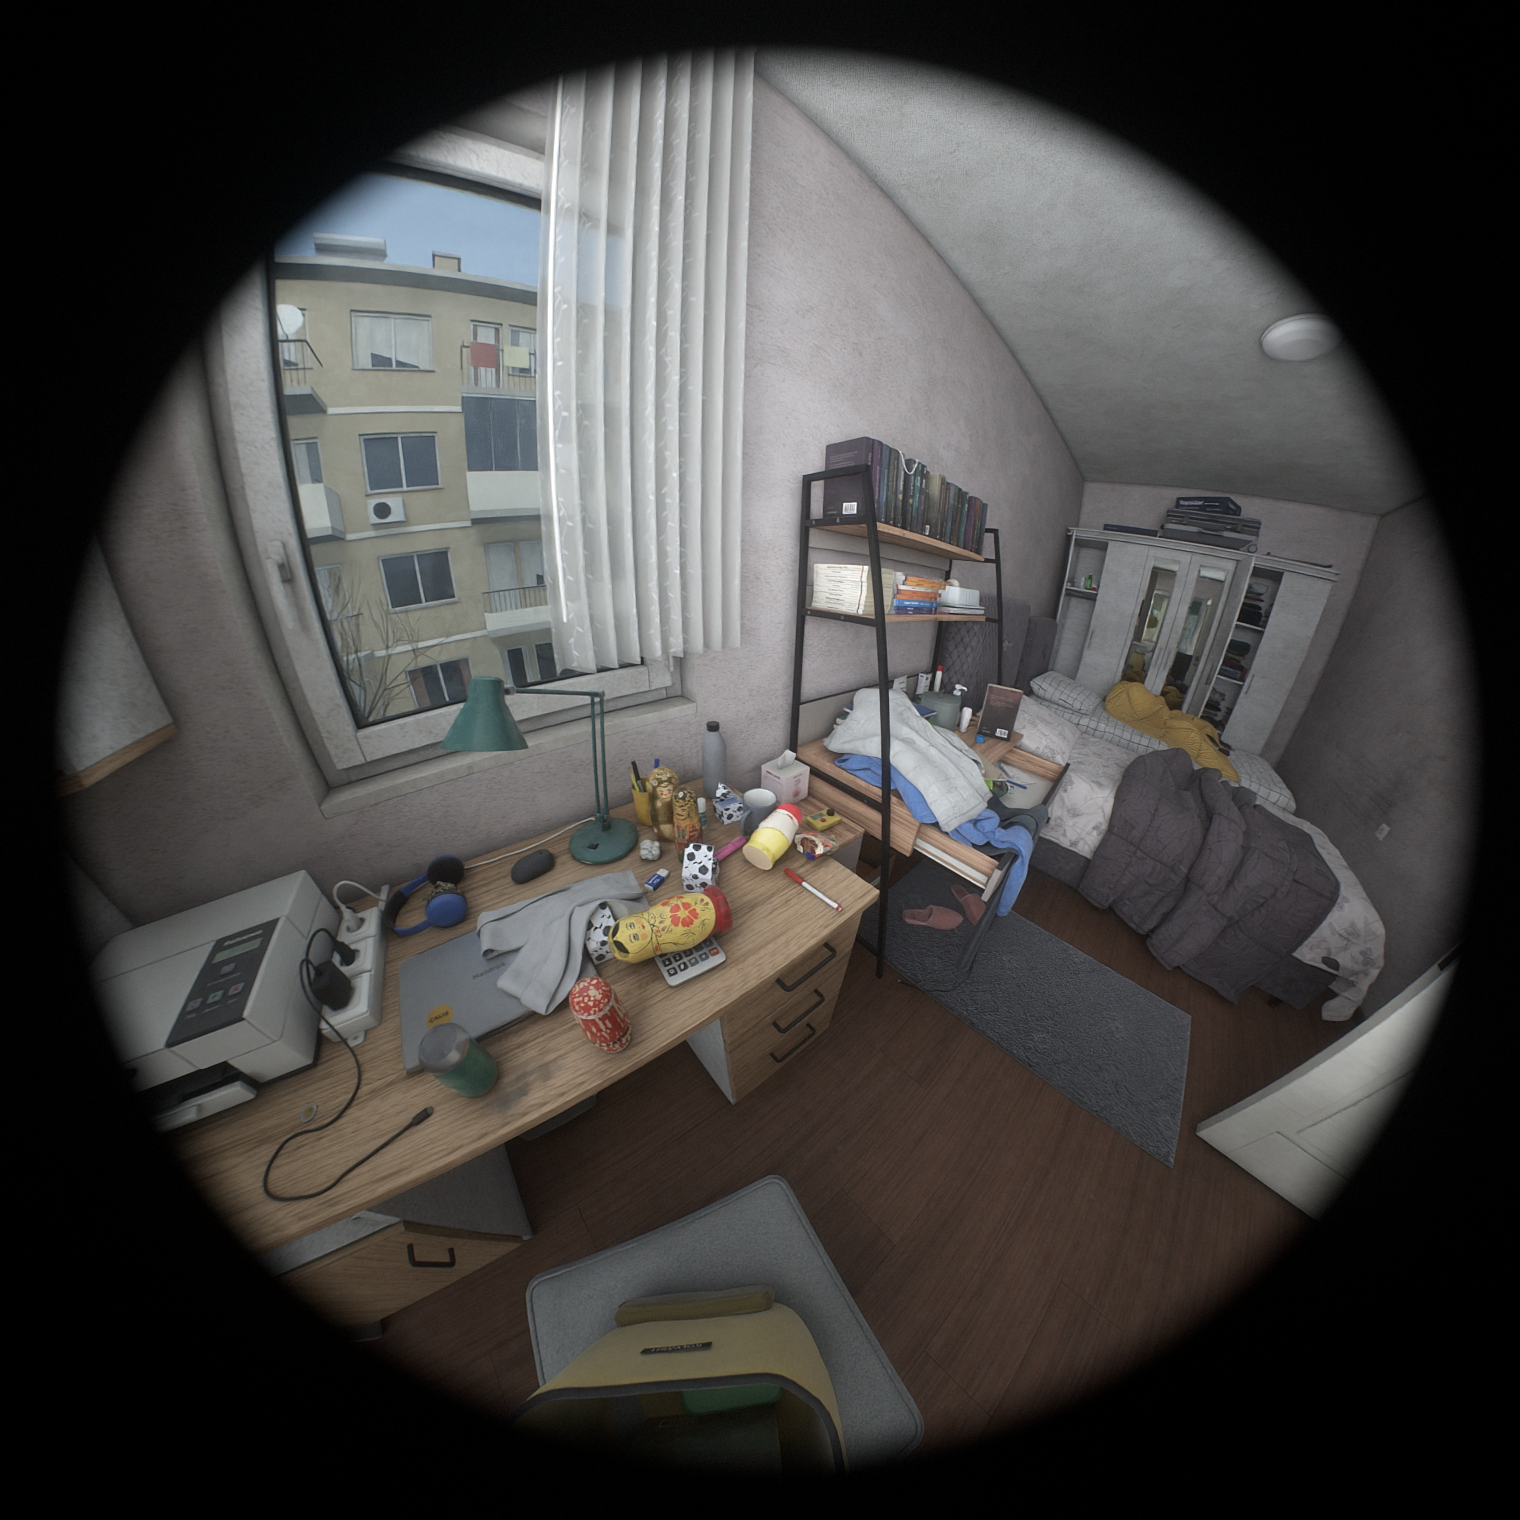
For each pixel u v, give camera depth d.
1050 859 1.622
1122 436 1.828
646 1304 0.257
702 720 1.072
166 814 0.306
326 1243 0.212
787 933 0.645
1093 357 1.176
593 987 0.395
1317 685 1.816
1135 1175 0.581
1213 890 0.958
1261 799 1.472
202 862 0.361
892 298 0.831
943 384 1.138
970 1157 0.729
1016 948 1.362
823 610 1.063
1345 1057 0.340
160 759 0.288
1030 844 0.934
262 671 0.394
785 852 0.843
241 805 0.401
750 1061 0.762
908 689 1.710
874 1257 0.545
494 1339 0.326
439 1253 0.326
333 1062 0.319
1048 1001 1.128
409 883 0.614
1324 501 1.360
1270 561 1.656
